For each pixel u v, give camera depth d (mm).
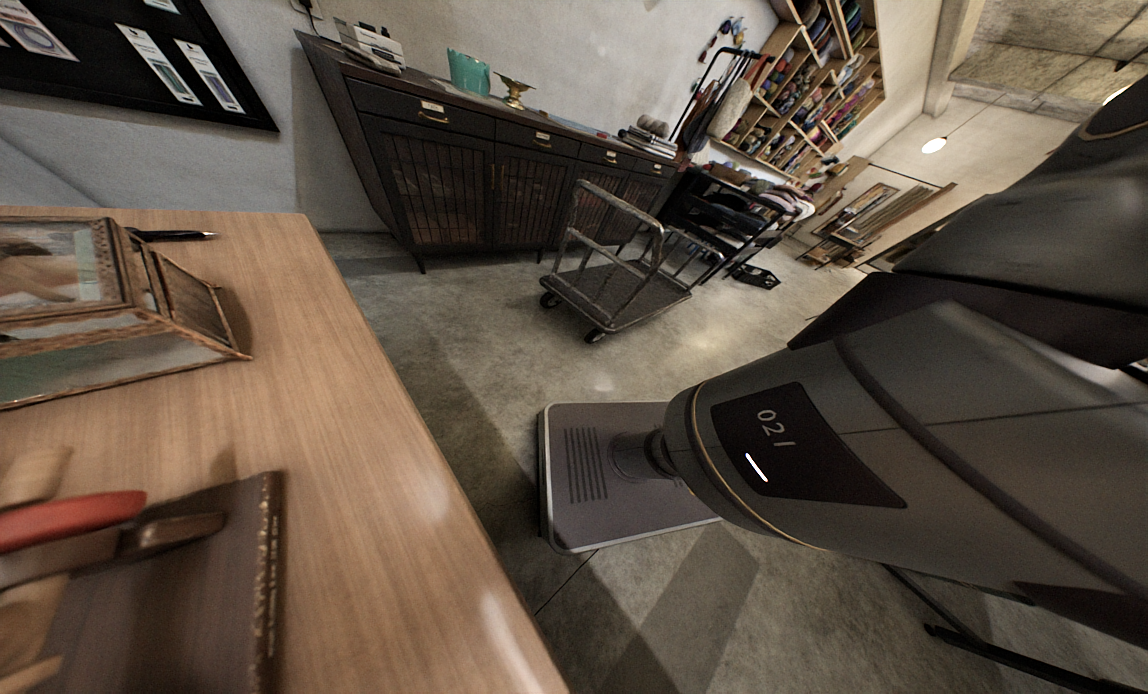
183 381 217
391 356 1106
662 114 2032
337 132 1218
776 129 2628
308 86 1061
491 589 184
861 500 215
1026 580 168
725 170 2347
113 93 860
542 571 759
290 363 253
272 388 233
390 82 794
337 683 141
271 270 325
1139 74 2723
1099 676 1015
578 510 680
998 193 206
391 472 215
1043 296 182
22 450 167
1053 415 140
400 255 1610
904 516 197
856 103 3079
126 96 872
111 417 190
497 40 1220
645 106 1899
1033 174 208
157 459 181
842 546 261
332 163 1304
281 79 1014
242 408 216
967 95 4409
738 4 1614
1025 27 2818
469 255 1836
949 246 219
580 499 699
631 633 721
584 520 667
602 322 1294
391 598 168
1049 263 175
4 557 96
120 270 176
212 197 1197
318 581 164
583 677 641
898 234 5743
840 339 263
